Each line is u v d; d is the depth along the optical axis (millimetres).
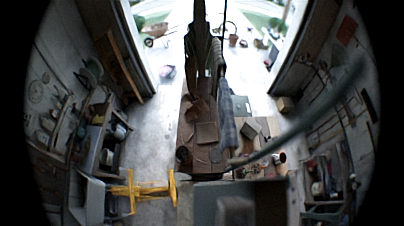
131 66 1538
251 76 2441
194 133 897
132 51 1379
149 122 1914
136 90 1851
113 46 1120
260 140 823
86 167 723
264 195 254
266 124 889
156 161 1577
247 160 358
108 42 1170
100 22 866
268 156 753
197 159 783
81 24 687
